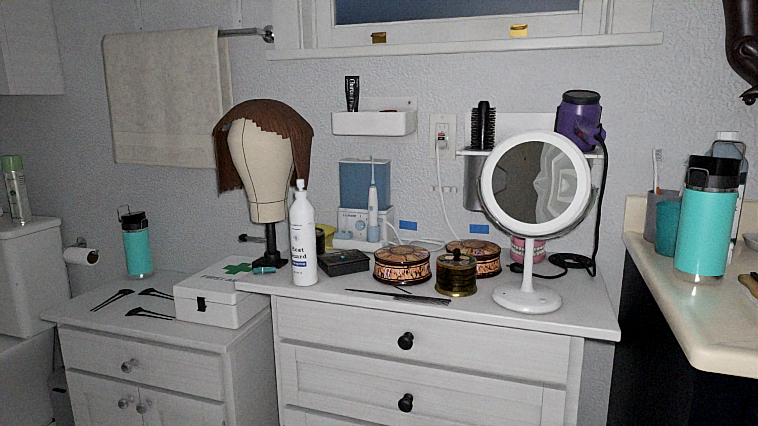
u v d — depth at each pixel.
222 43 1.300
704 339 0.611
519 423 0.935
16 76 1.418
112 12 1.443
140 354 1.219
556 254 1.143
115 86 1.387
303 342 1.069
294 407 1.113
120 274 1.677
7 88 1.404
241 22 1.308
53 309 1.309
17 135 1.689
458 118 1.182
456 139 1.195
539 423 0.921
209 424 1.195
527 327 0.830
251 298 1.231
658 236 0.932
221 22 1.333
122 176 1.574
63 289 1.700
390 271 0.976
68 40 1.521
